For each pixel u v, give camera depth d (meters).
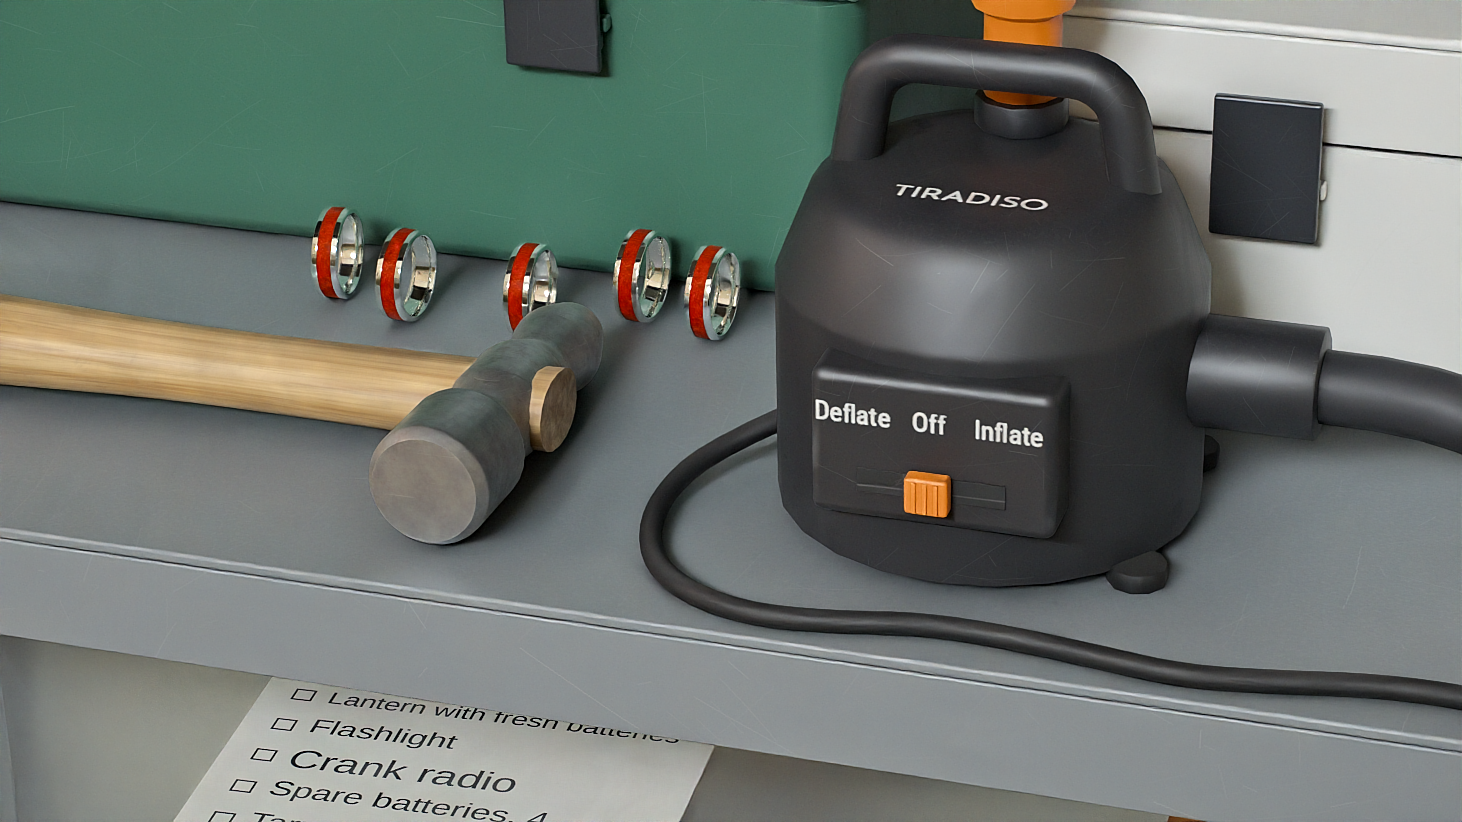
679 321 0.946
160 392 0.893
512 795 1.031
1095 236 0.789
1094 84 0.796
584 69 0.933
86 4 0.981
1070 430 0.795
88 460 0.882
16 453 0.886
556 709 0.826
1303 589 0.815
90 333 0.896
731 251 0.931
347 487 0.867
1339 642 0.794
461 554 0.837
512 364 0.867
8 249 0.995
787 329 0.820
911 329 0.789
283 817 1.024
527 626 0.818
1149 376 0.800
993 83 0.804
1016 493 0.791
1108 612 0.807
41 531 0.851
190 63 0.979
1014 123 0.829
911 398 0.789
